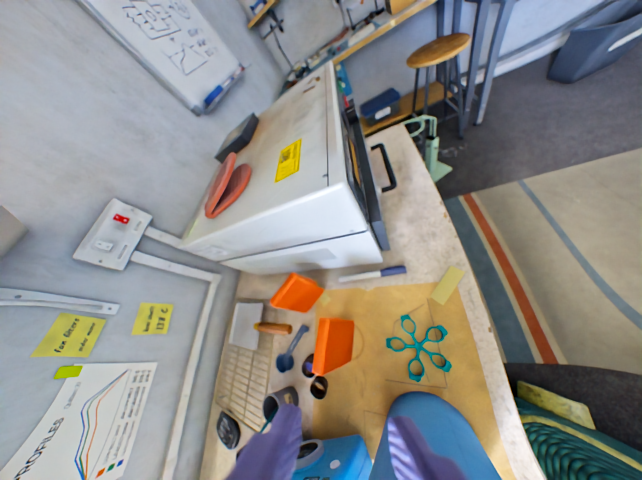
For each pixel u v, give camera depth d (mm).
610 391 410
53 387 199
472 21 903
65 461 193
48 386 196
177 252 422
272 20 1013
